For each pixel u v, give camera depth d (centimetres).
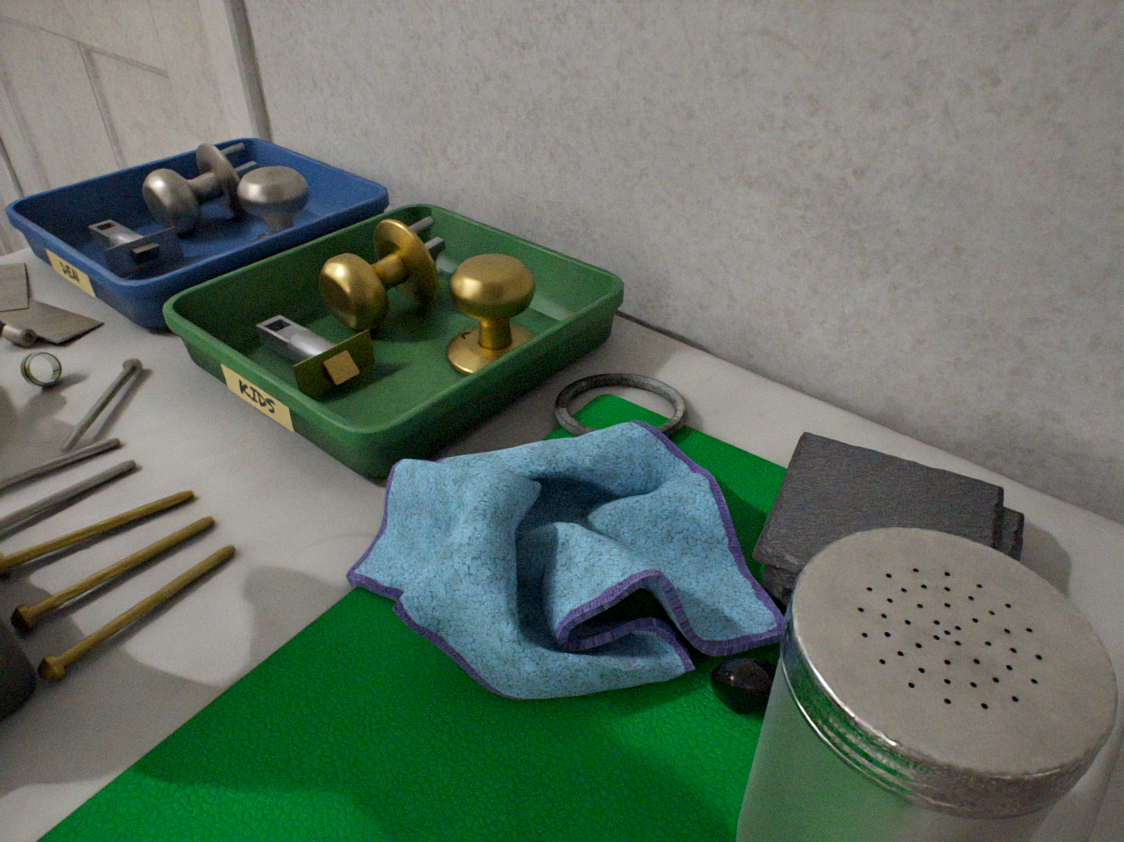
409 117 69.2
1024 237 42.2
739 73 48.2
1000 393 46.8
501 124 62.6
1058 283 42.1
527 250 59.2
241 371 46.9
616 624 34.6
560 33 55.2
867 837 20.9
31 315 58.8
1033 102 39.2
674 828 29.6
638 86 53.1
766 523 38.2
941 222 44.6
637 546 39.6
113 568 39.1
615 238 60.4
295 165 74.1
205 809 30.1
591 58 54.5
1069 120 38.6
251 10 76.9
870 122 44.6
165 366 54.3
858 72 43.8
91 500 43.9
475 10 59.1
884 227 46.8
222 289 54.7
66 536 40.7
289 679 34.6
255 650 36.3
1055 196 40.4
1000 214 42.4
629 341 57.0
